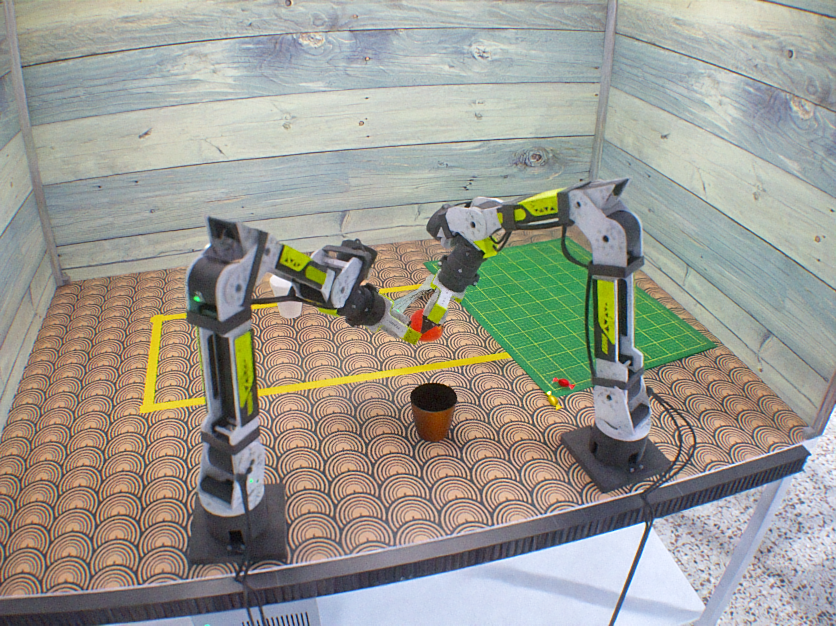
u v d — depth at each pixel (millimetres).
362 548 927
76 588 825
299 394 1231
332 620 1496
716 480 1044
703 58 1310
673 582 1584
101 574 852
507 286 1596
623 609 1521
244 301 784
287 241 1717
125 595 830
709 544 1960
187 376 1268
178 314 1467
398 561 912
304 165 1624
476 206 1083
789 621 1678
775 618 1693
